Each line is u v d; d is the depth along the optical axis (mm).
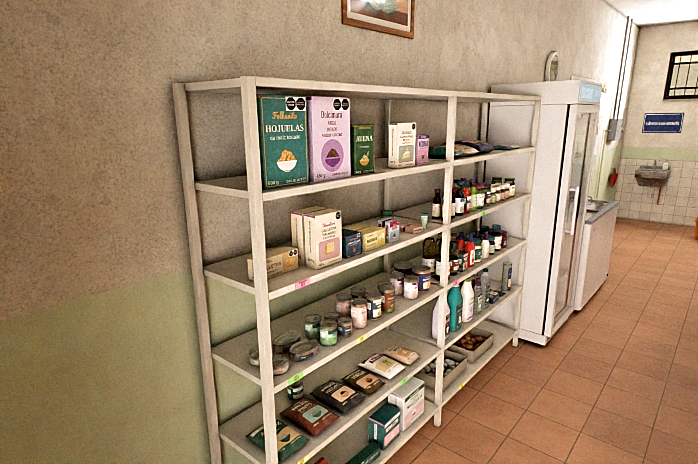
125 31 1368
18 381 1300
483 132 3285
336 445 2249
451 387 2716
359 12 2133
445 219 2275
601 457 2350
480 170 3358
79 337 1407
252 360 1634
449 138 2171
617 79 6425
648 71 7010
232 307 1841
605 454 2371
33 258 1279
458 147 2441
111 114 1374
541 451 2392
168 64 1482
